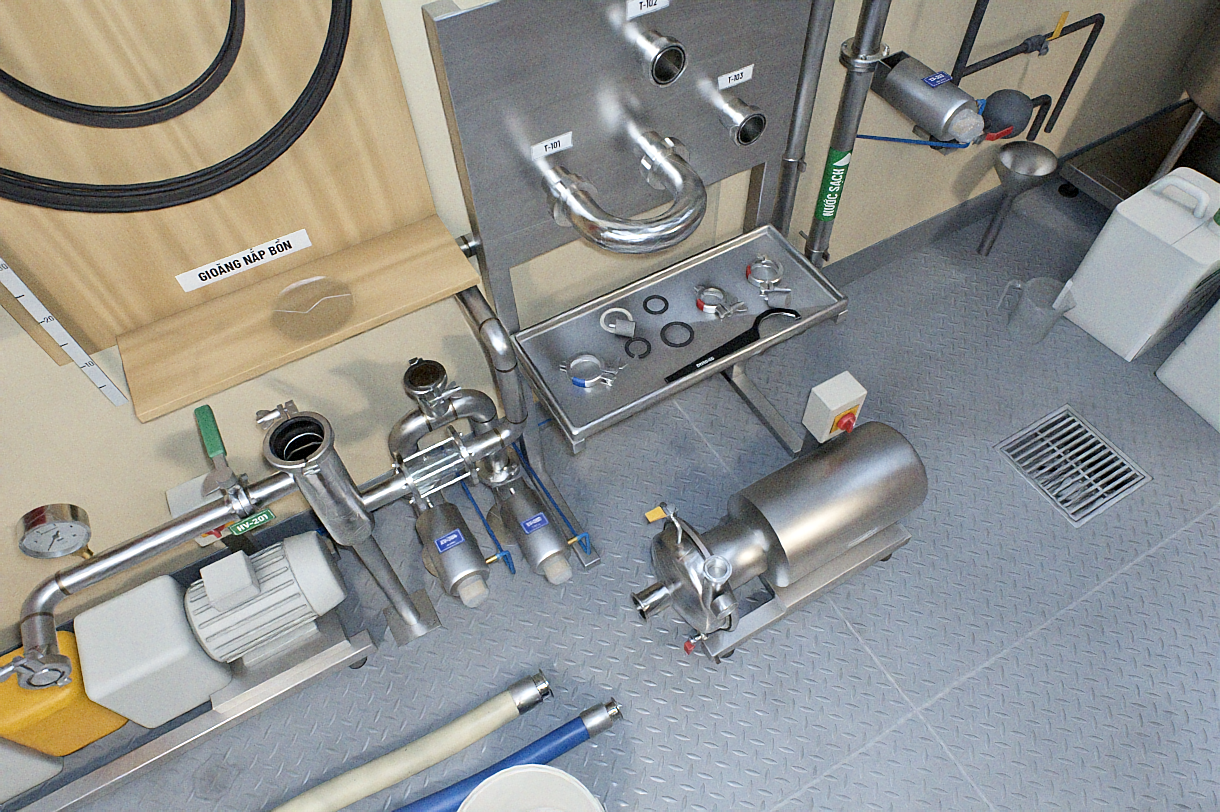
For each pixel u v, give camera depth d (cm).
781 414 201.7
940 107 138.2
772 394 205.5
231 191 113.5
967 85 189.0
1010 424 198.0
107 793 151.1
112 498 145.3
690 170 122.8
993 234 225.8
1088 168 234.1
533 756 151.5
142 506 150.5
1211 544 177.8
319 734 159.5
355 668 166.6
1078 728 156.1
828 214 182.2
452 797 147.7
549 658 167.1
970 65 165.9
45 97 91.5
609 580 176.9
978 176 222.7
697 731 157.8
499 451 157.9
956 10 167.8
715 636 161.7
